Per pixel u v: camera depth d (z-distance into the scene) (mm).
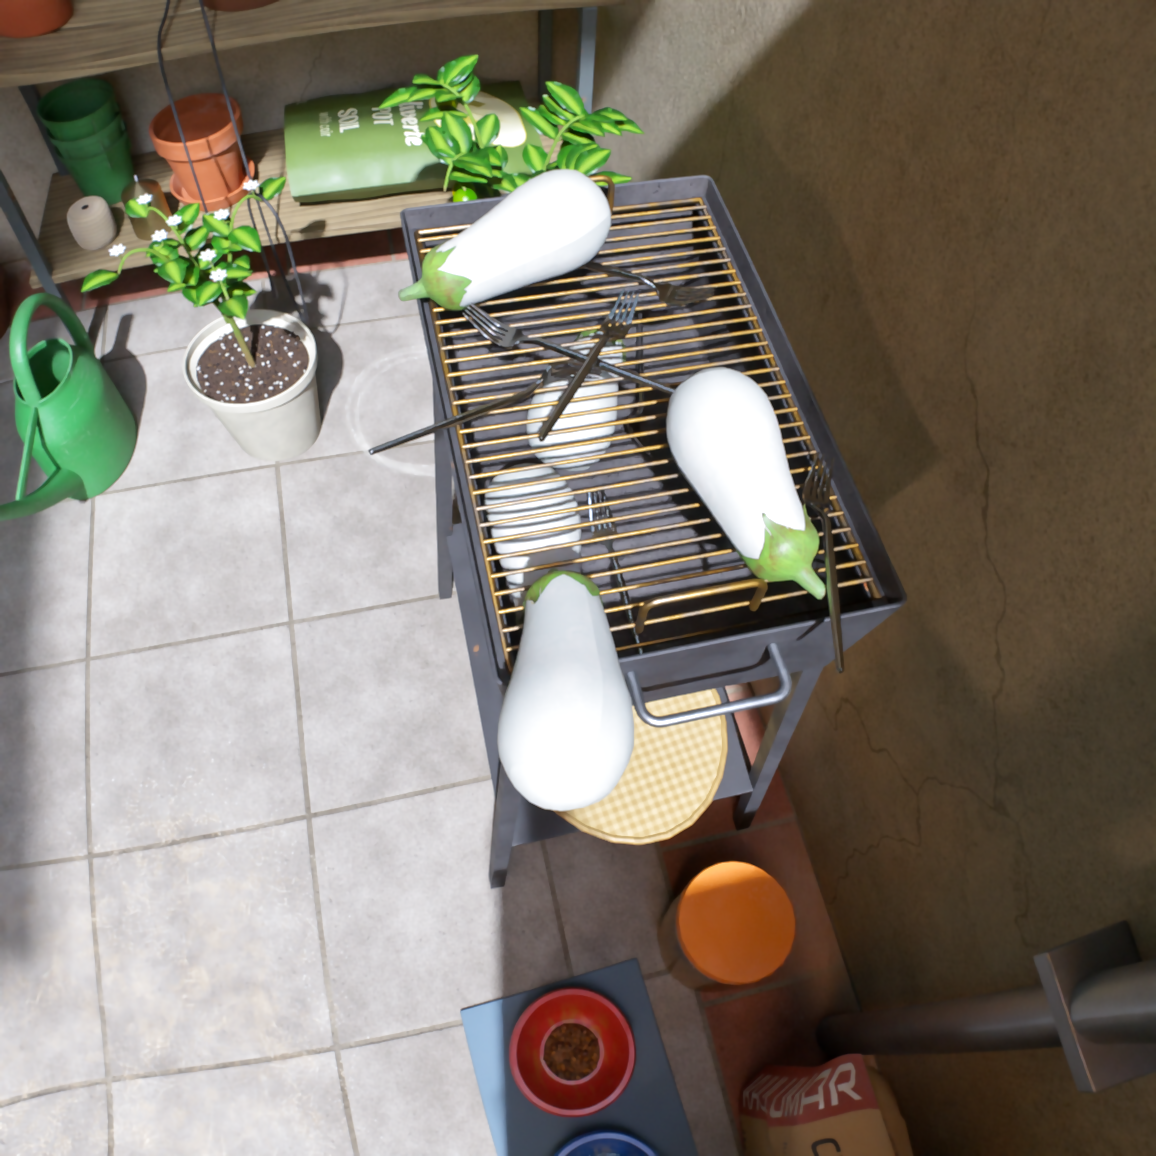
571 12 1533
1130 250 465
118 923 1089
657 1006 1082
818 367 894
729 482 567
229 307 1069
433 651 1301
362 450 1476
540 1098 984
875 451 811
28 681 1243
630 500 623
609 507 744
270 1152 968
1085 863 606
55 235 1429
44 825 1143
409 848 1162
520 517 610
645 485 769
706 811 1205
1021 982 708
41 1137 956
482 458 633
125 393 1509
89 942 1073
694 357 845
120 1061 1004
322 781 1200
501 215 659
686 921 946
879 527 830
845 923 1100
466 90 1090
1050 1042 562
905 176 676
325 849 1156
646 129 1296
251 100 1532
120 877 1119
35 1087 981
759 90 897
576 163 1058
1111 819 571
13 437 1454
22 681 1242
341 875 1141
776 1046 1064
